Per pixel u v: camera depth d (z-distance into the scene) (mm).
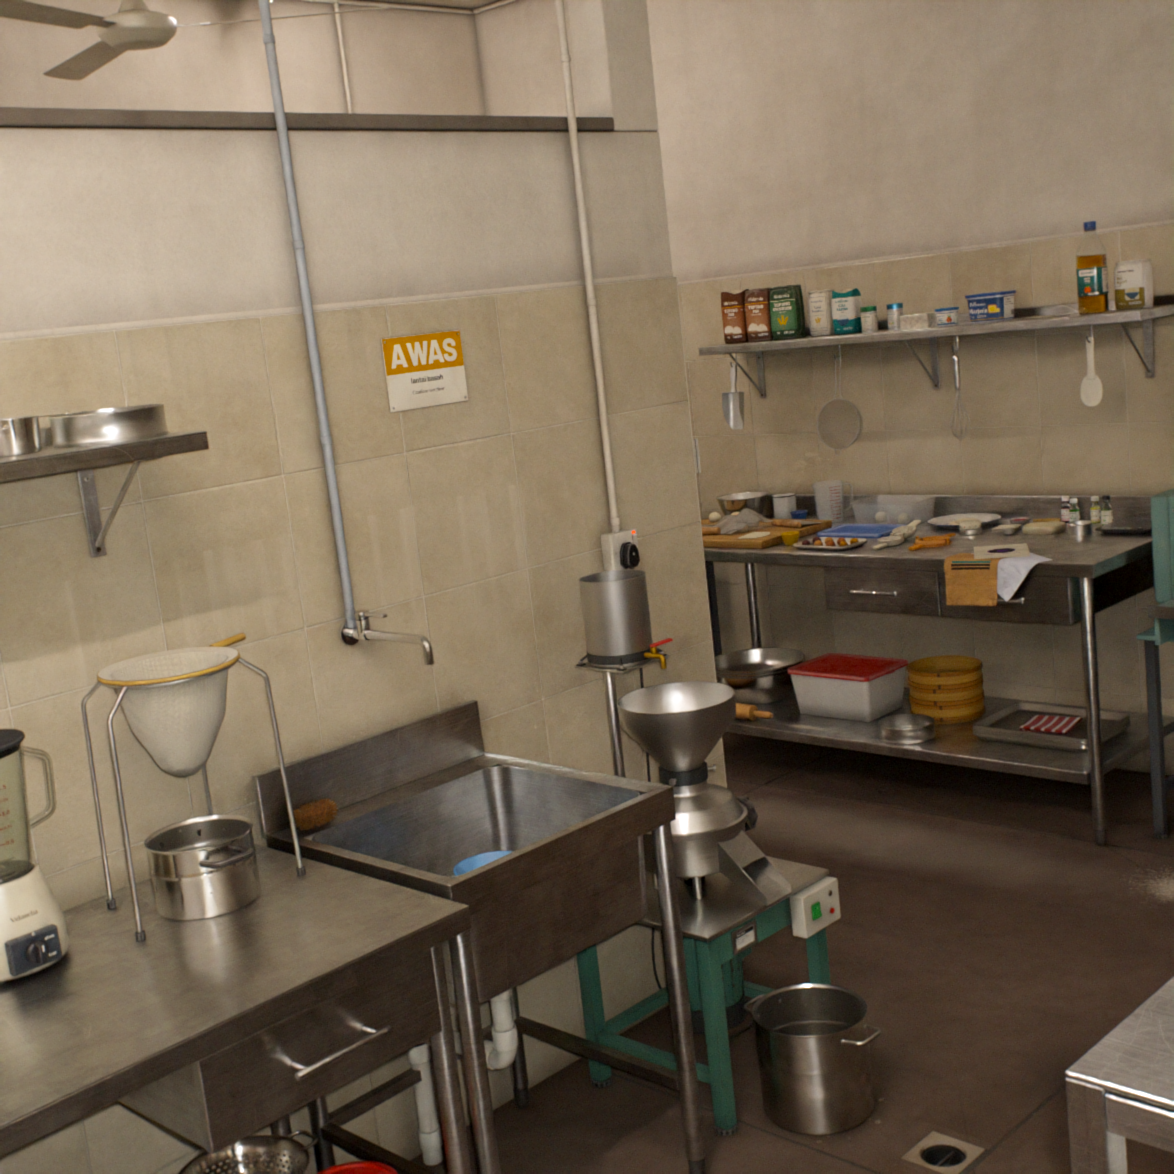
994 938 3981
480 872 2568
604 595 3312
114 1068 2024
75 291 2625
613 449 3578
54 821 2634
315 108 6014
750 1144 3150
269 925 2456
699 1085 3406
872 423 5576
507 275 3326
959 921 4107
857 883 4439
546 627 3448
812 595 5923
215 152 2805
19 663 2577
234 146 2833
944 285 5264
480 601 3304
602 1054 3157
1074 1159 948
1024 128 4961
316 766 2972
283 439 2928
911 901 4271
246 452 2872
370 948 2318
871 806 5070
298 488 2958
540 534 3422
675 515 3744
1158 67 4634
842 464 5703
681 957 2952
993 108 5021
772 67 5578
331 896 2552
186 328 2772
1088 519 5033
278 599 2936
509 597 3364
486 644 3321
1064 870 4370
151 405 2597
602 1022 3434
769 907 3238
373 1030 2290
